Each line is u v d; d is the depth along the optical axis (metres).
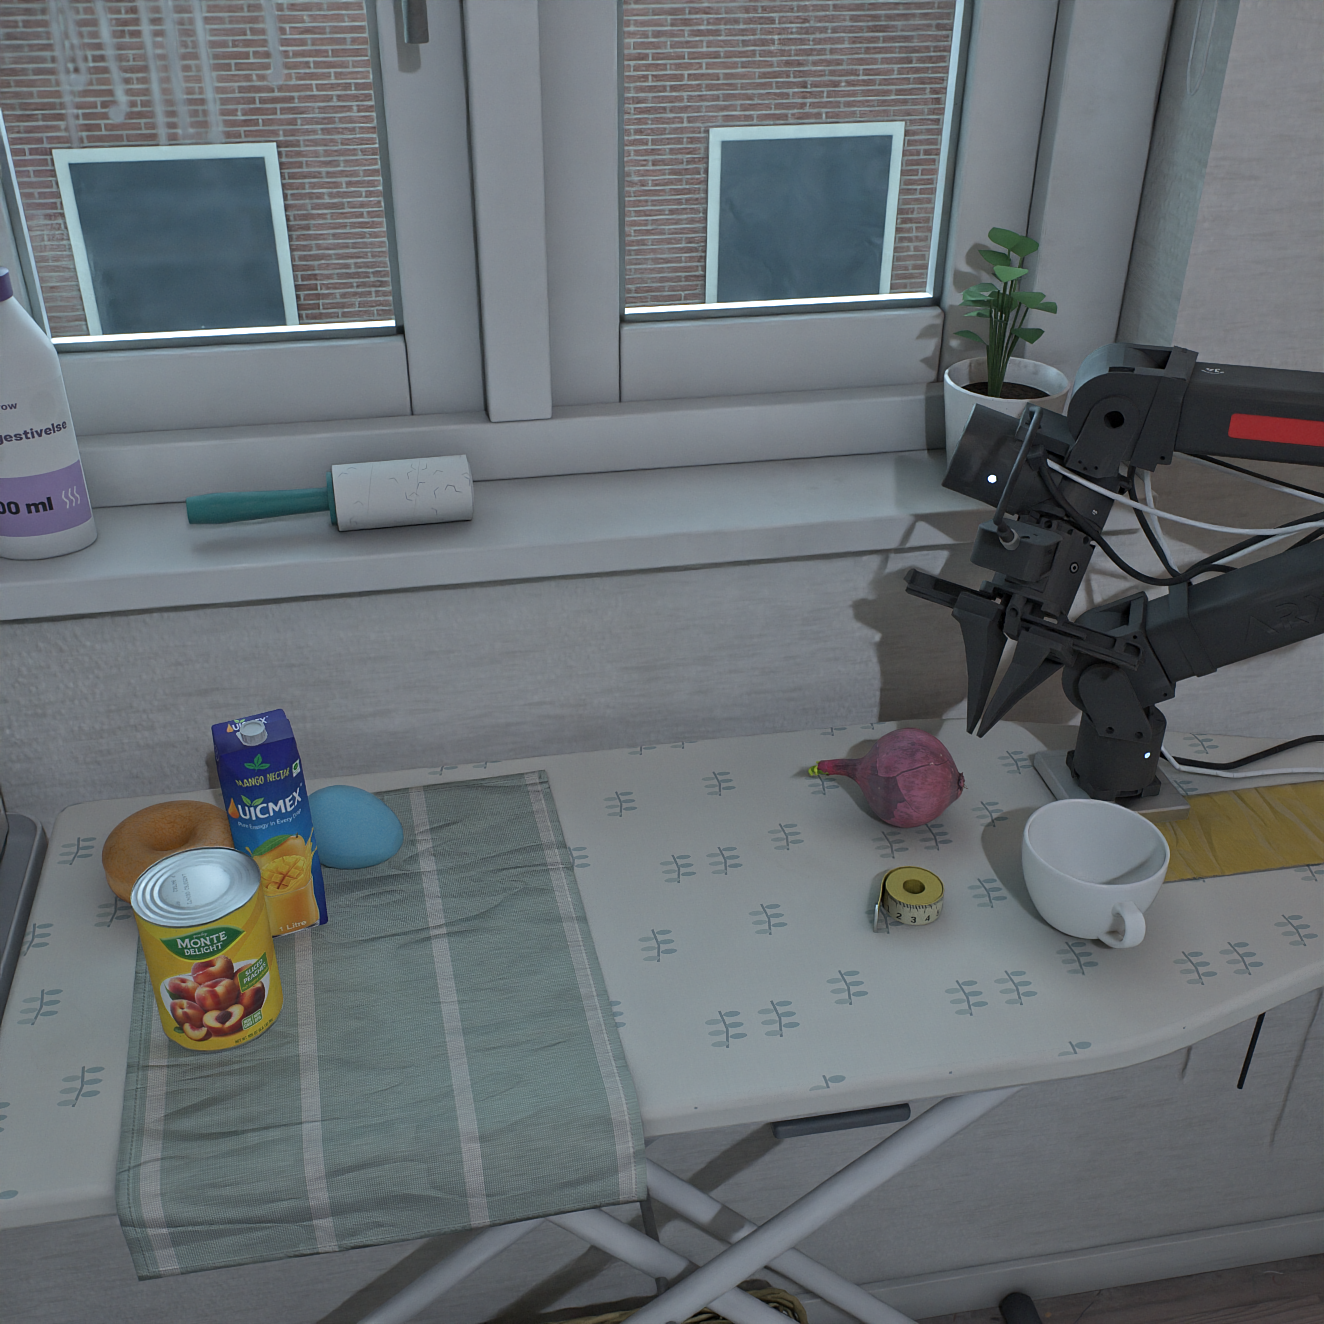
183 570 1.073
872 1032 0.938
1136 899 0.967
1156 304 1.171
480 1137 0.866
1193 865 1.079
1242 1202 1.781
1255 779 1.170
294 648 1.155
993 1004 0.960
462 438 1.179
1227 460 1.220
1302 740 1.207
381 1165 0.854
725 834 1.107
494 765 1.179
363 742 1.212
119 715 1.158
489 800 1.138
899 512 1.160
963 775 1.172
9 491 1.051
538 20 1.030
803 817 1.125
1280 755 1.198
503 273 1.116
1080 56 1.108
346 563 1.092
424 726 1.214
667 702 1.246
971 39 1.130
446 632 1.172
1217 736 1.220
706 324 1.202
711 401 1.219
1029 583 1.009
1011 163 1.175
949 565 1.225
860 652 1.255
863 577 1.215
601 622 1.193
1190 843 1.101
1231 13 1.035
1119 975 0.983
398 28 1.043
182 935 0.868
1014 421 1.024
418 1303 1.348
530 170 1.079
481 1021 0.942
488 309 1.128
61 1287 1.487
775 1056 0.921
